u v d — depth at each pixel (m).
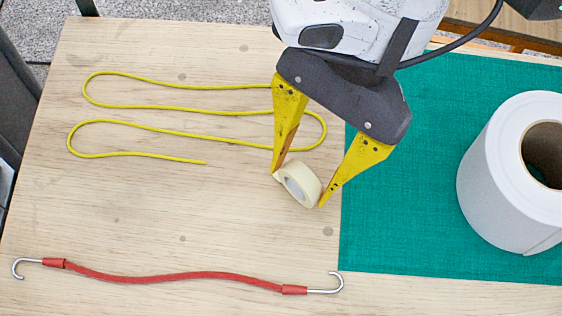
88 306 0.589
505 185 0.529
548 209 0.519
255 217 0.629
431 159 0.655
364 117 0.480
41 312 0.585
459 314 0.586
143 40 0.721
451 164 0.653
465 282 0.600
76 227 0.623
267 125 0.673
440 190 0.640
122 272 0.604
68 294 0.594
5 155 0.792
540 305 0.589
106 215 0.629
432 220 0.626
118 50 0.715
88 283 0.599
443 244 0.616
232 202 0.636
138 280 0.593
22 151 0.855
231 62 0.707
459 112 0.680
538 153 0.621
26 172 0.649
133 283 0.595
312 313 0.588
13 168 0.834
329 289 0.598
